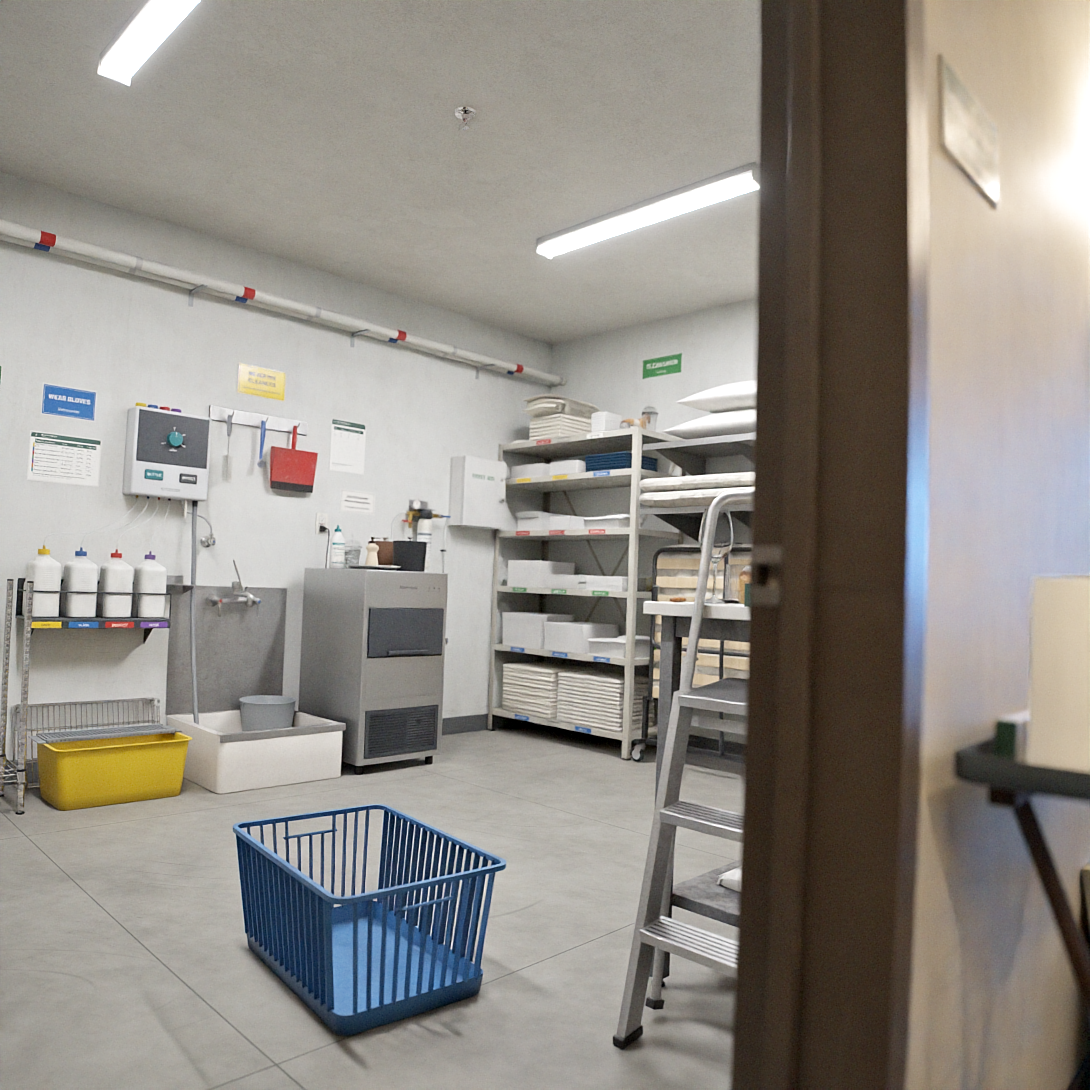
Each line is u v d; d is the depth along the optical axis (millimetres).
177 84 2805
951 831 926
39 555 3482
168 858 2701
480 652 5378
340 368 4654
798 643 861
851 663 836
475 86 2792
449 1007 1832
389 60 2656
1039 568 1185
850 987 813
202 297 4093
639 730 4763
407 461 4978
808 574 859
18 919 2146
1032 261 1180
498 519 5303
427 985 1924
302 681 4365
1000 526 1051
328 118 3016
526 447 5317
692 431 4396
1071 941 827
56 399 3619
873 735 815
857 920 814
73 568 3521
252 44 2580
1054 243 1276
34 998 1748
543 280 4620
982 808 1004
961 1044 967
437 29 2493
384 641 4069
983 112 1020
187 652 4036
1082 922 1417
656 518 5146
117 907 2275
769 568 929
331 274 4611
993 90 1068
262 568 4322
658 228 3881
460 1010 1820
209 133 3133
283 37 2544
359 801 3534
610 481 5048
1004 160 1093
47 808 3171
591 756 4681
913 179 825
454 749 4728
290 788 3694
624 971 2043
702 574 1895
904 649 800
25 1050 1548
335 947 2103
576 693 4913
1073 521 1336
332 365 4618
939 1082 916
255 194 3653
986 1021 1034
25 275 3525
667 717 1987
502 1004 1856
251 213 3852
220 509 4163
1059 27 1356
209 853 2775
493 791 3807
